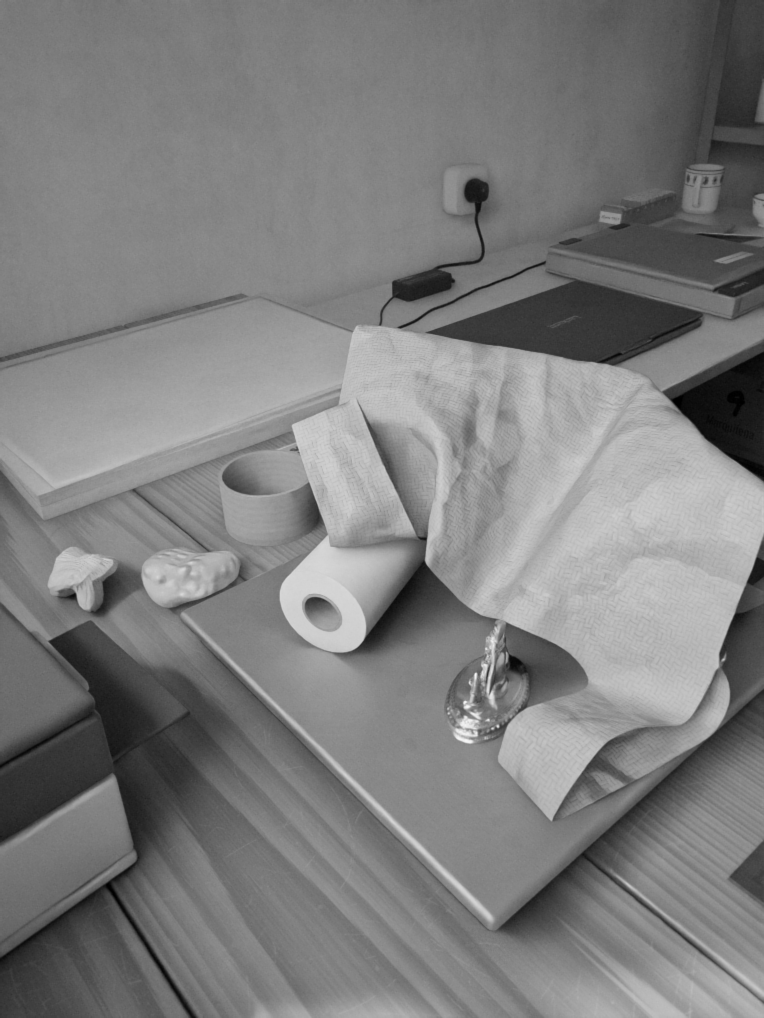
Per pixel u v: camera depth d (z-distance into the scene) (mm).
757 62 2061
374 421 561
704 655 462
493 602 551
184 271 1267
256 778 495
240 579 663
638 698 486
